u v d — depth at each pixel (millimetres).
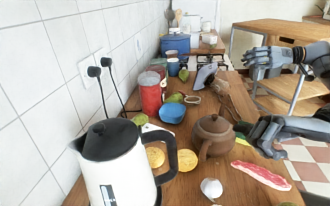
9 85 326
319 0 2522
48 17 409
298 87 1464
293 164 1548
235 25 2080
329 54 610
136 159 331
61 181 462
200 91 919
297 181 1414
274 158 311
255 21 2071
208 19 2290
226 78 1026
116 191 326
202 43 1746
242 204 425
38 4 383
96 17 608
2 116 316
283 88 1725
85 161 307
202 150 474
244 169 495
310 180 1412
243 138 576
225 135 499
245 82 2942
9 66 325
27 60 360
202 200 441
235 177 487
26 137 362
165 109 764
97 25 615
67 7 469
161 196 435
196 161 519
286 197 431
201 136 512
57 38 437
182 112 747
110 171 306
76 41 508
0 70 311
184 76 1022
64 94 466
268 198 433
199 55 1475
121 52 822
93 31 592
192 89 945
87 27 559
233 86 936
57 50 438
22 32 348
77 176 527
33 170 380
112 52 732
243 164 509
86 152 306
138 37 1063
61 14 449
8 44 323
